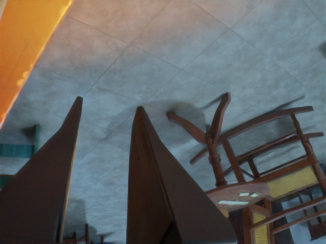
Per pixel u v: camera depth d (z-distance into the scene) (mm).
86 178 2278
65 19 1044
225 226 96
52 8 256
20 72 315
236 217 3603
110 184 2459
